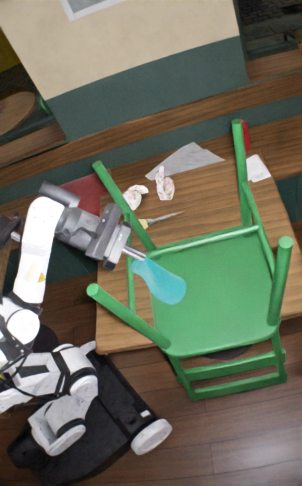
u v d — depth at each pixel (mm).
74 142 1909
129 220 1021
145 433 1384
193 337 996
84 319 2066
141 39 1514
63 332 2057
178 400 1616
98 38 1495
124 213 1038
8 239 1210
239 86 1727
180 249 906
